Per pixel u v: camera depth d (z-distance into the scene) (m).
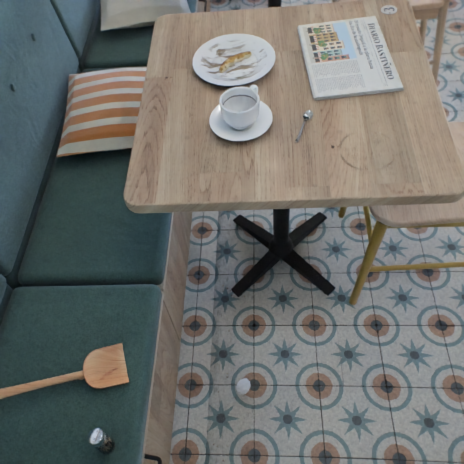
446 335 1.582
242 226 1.859
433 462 1.381
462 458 1.382
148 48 1.807
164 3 1.818
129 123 1.450
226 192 1.022
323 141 1.082
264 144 1.093
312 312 1.665
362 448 1.414
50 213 1.393
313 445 1.428
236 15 1.390
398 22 1.302
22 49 1.388
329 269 1.755
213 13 1.406
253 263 1.797
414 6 1.839
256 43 1.281
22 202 1.325
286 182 1.024
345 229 1.848
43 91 1.481
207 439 1.462
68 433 1.041
